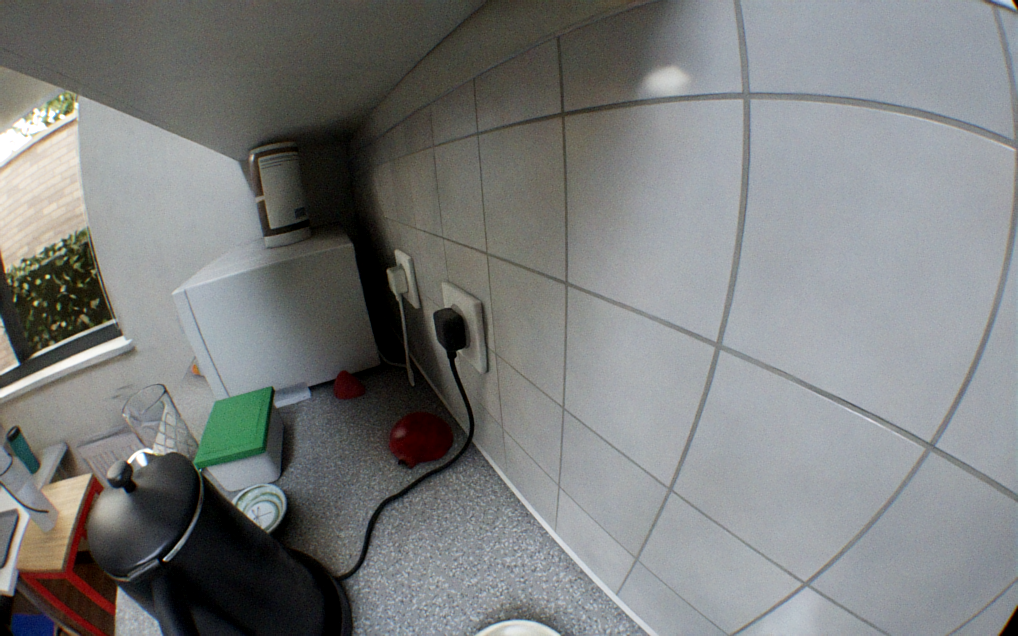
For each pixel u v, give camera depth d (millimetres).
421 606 250
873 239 63
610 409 198
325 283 550
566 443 254
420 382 620
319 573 258
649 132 125
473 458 444
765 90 78
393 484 401
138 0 53
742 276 109
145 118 198
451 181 306
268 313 509
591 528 254
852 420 77
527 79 177
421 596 260
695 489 150
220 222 750
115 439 579
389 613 239
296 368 565
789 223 88
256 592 146
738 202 103
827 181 72
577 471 251
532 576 281
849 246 71
